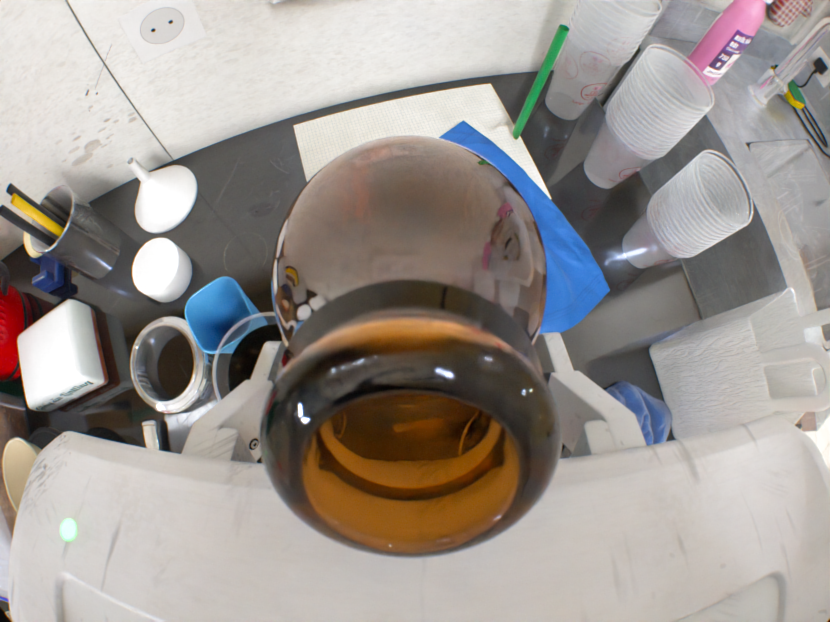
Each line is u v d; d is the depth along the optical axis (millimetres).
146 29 276
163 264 421
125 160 444
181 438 415
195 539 57
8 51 165
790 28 438
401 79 524
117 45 272
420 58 492
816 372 379
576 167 536
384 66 488
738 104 483
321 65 448
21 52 182
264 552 57
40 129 296
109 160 425
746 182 437
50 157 347
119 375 423
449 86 554
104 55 273
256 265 470
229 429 87
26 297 423
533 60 549
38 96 253
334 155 511
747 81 511
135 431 409
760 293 463
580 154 543
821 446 1224
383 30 422
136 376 400
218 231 477
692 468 63
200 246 471
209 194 488
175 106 405
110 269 451
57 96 275
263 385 100
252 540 58
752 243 456
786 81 438
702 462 64
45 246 361
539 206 513
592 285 493
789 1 320
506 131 540
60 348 356
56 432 333
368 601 51
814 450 55
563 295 462
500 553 56
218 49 356
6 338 348
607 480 65
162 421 417
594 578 50
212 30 326
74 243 361
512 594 50
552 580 51
